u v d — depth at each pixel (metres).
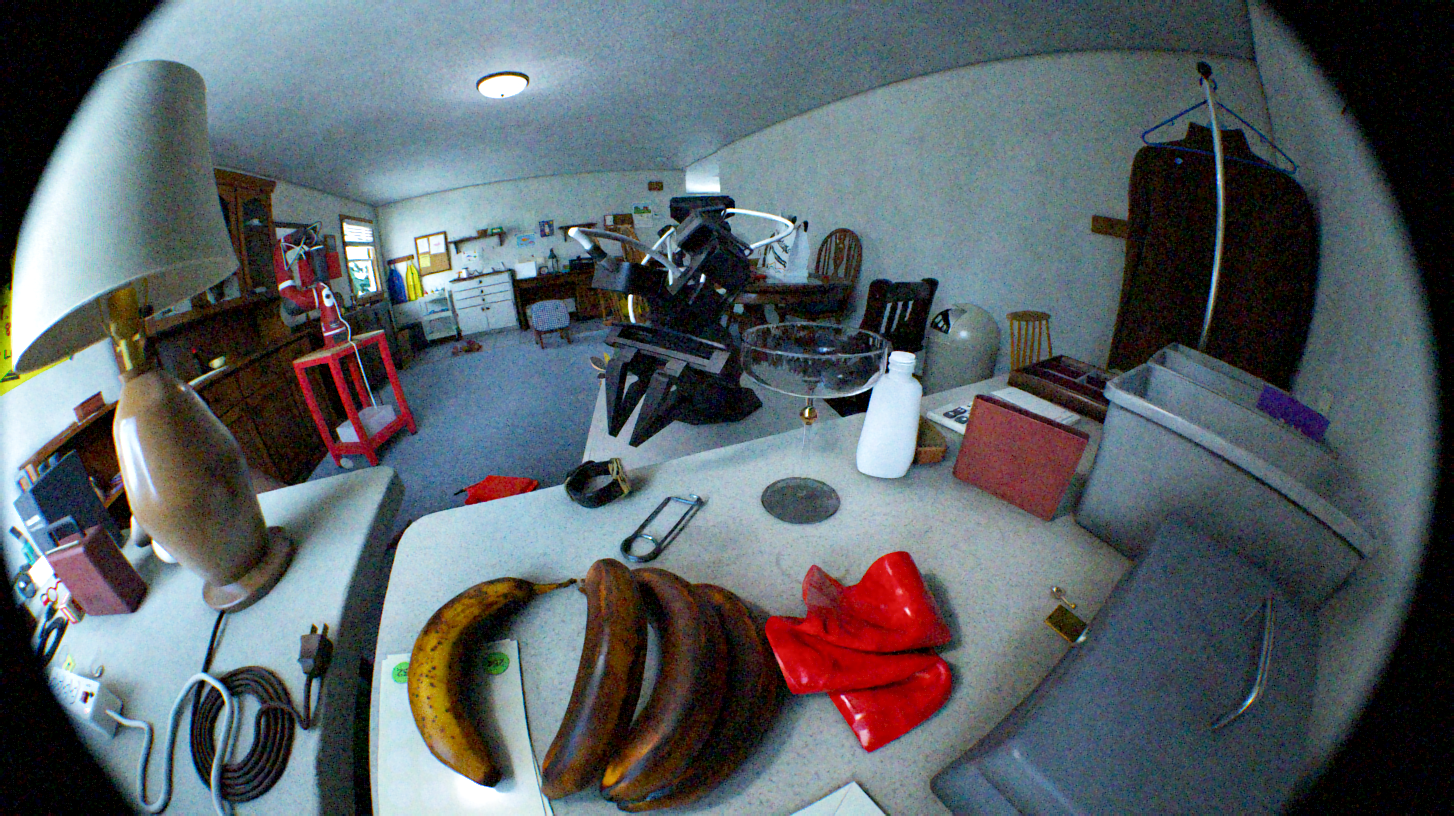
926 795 0.112
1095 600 0.197
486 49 1.074
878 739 0.146
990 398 0.329
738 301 1.900
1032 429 0.285
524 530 0.321
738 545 0.304
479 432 2.088
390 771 0.106
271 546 0.232
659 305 0.341
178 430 0.132
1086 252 1.247
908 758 0.135
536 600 0.250
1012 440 0.304
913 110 1.731
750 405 0.807
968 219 1.783
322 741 0.107
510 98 1.763
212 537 0.155
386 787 0.096
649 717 0.136
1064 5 0.428
